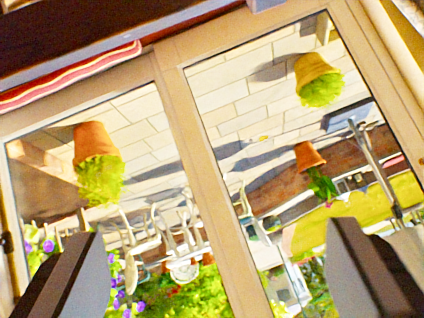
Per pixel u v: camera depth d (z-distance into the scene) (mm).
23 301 93
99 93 2092
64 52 405
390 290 83
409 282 91
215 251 1771
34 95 1974
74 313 91
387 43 1796
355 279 91
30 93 1960
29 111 2135
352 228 104
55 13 413
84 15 410
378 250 101
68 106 2102
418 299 86
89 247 104
